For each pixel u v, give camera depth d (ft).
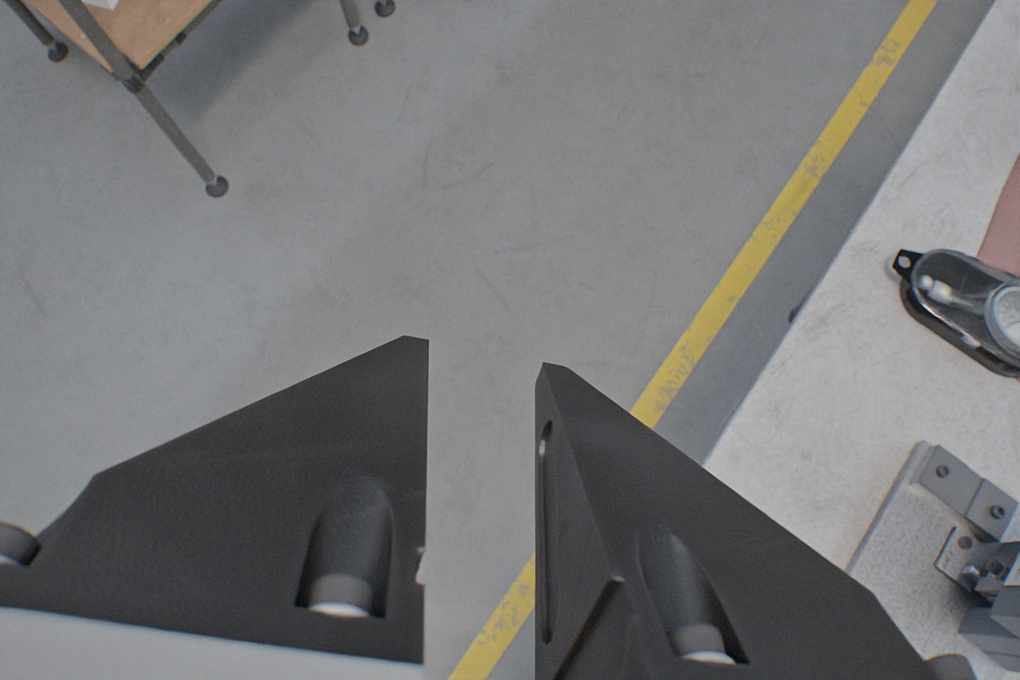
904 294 1.872
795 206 5.050
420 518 0.246
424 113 5.459
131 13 4.240
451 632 4.279
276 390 4.814
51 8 4.292
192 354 4.928
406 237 5.131
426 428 0.301
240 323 4.983
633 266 4.969
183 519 0.218
